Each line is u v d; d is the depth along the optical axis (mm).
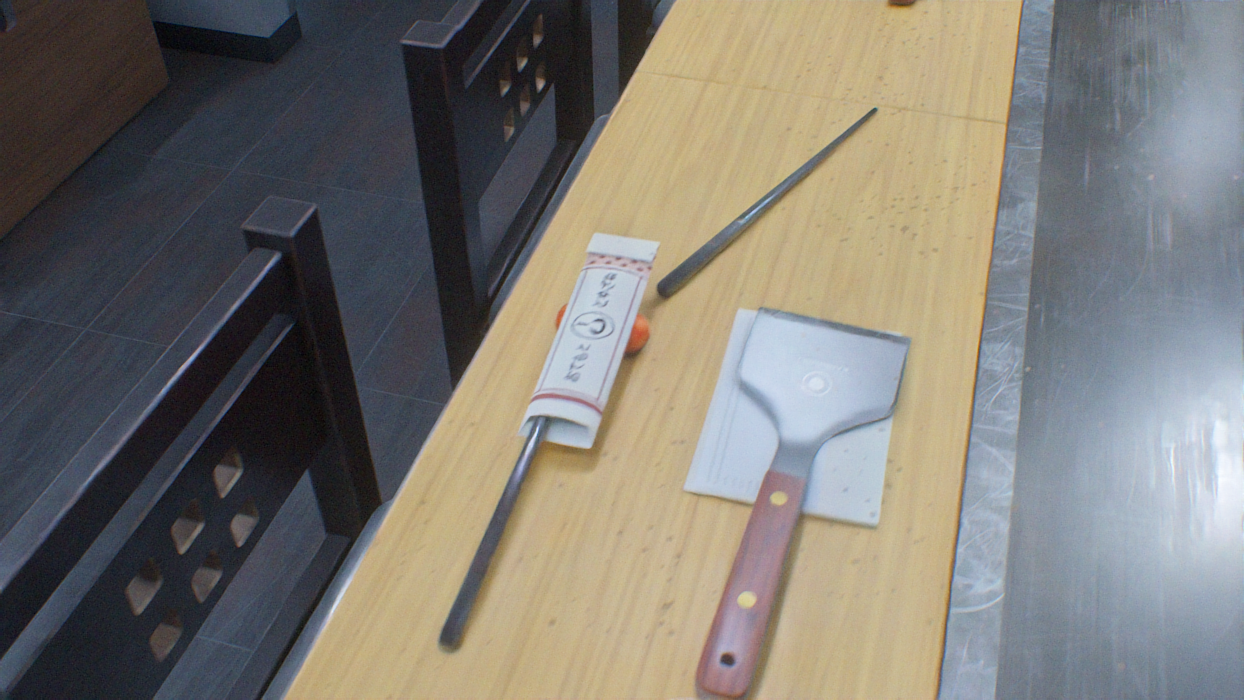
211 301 736
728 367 593
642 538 522
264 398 788
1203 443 565
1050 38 829
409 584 506
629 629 489
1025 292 635
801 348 590
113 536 674
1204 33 845
